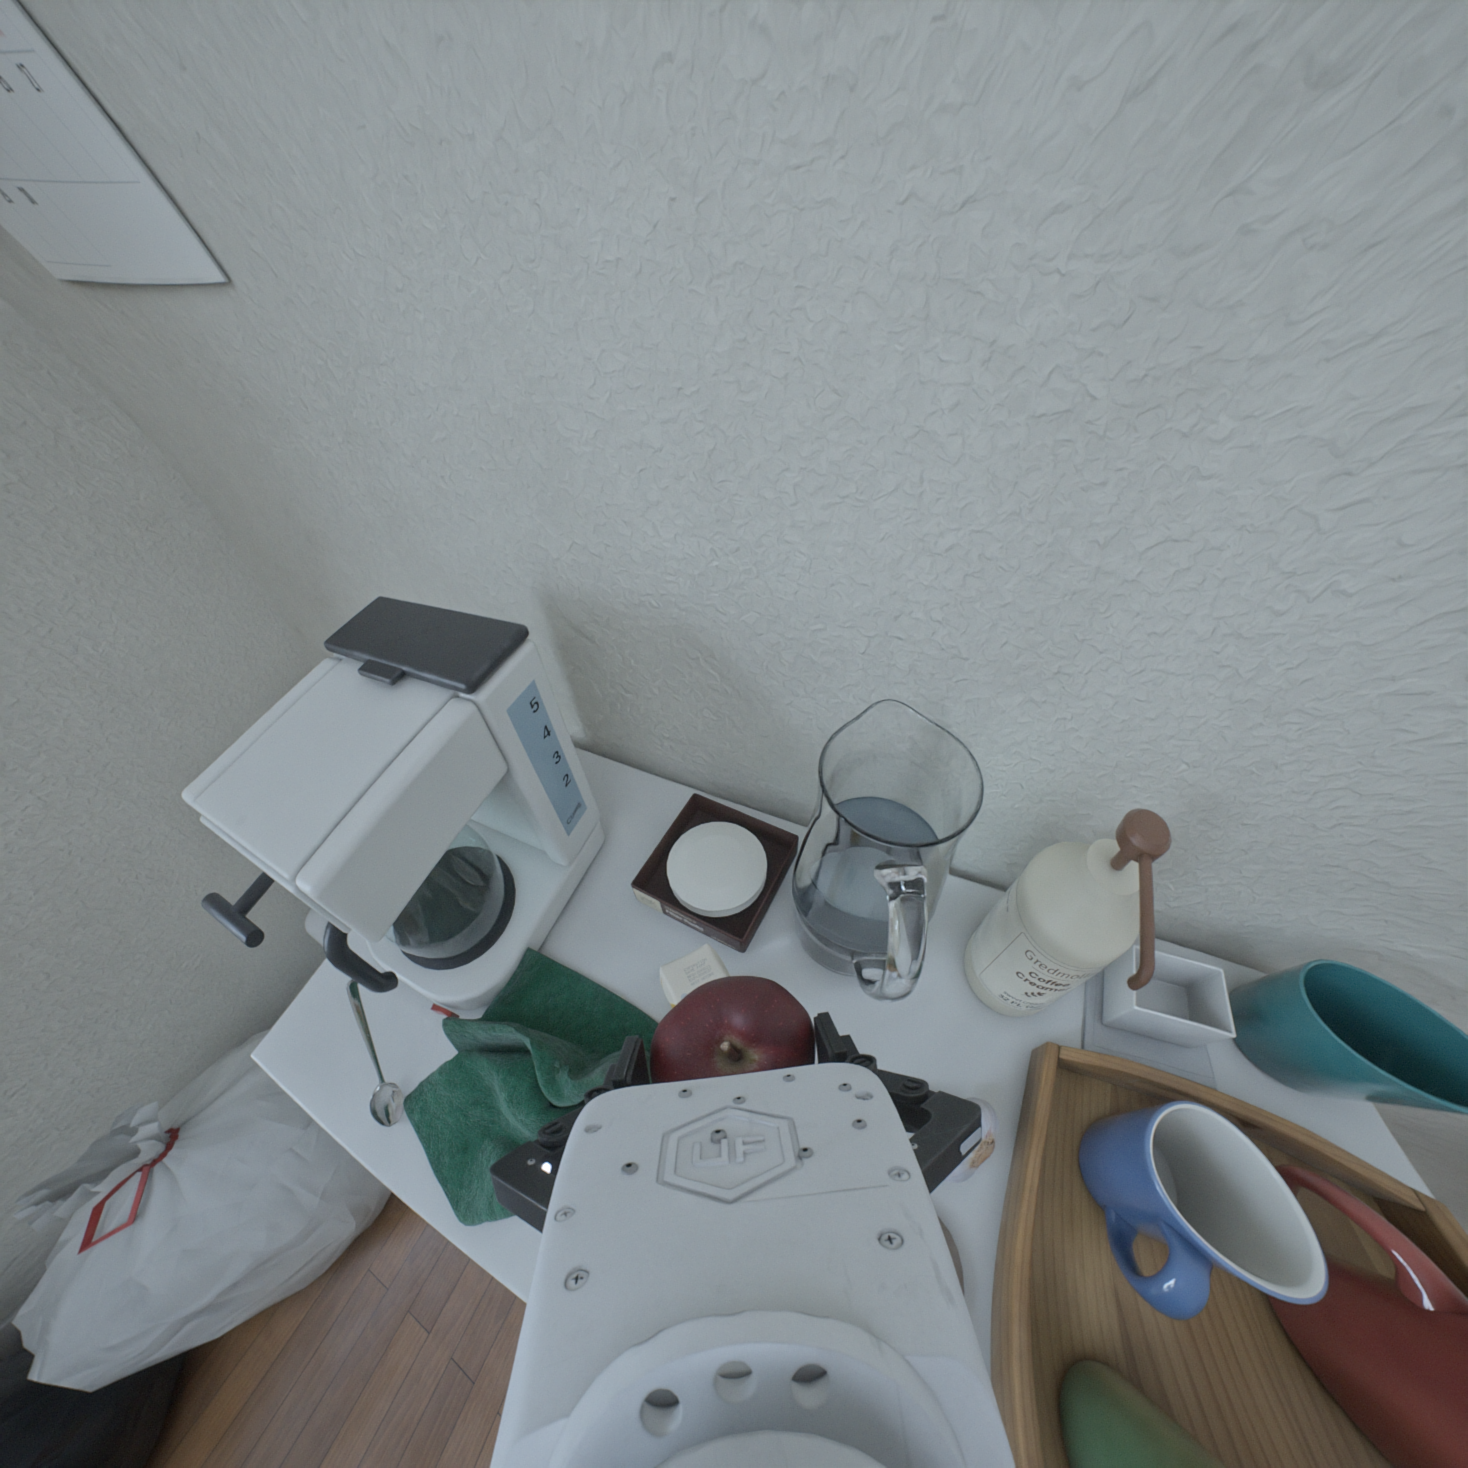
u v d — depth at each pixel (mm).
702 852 491
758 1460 54
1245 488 200
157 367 473
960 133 165
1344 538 196
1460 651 208
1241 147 148
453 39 206
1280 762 277
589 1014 418
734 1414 65
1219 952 421
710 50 176
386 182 257
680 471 334
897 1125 129
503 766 355
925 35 155
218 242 334
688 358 276
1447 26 135
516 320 293
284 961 977
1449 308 155
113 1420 663
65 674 583
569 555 430
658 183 212
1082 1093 342
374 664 332
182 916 768
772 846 522
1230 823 325
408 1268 784
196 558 671
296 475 507
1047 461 237
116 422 566
